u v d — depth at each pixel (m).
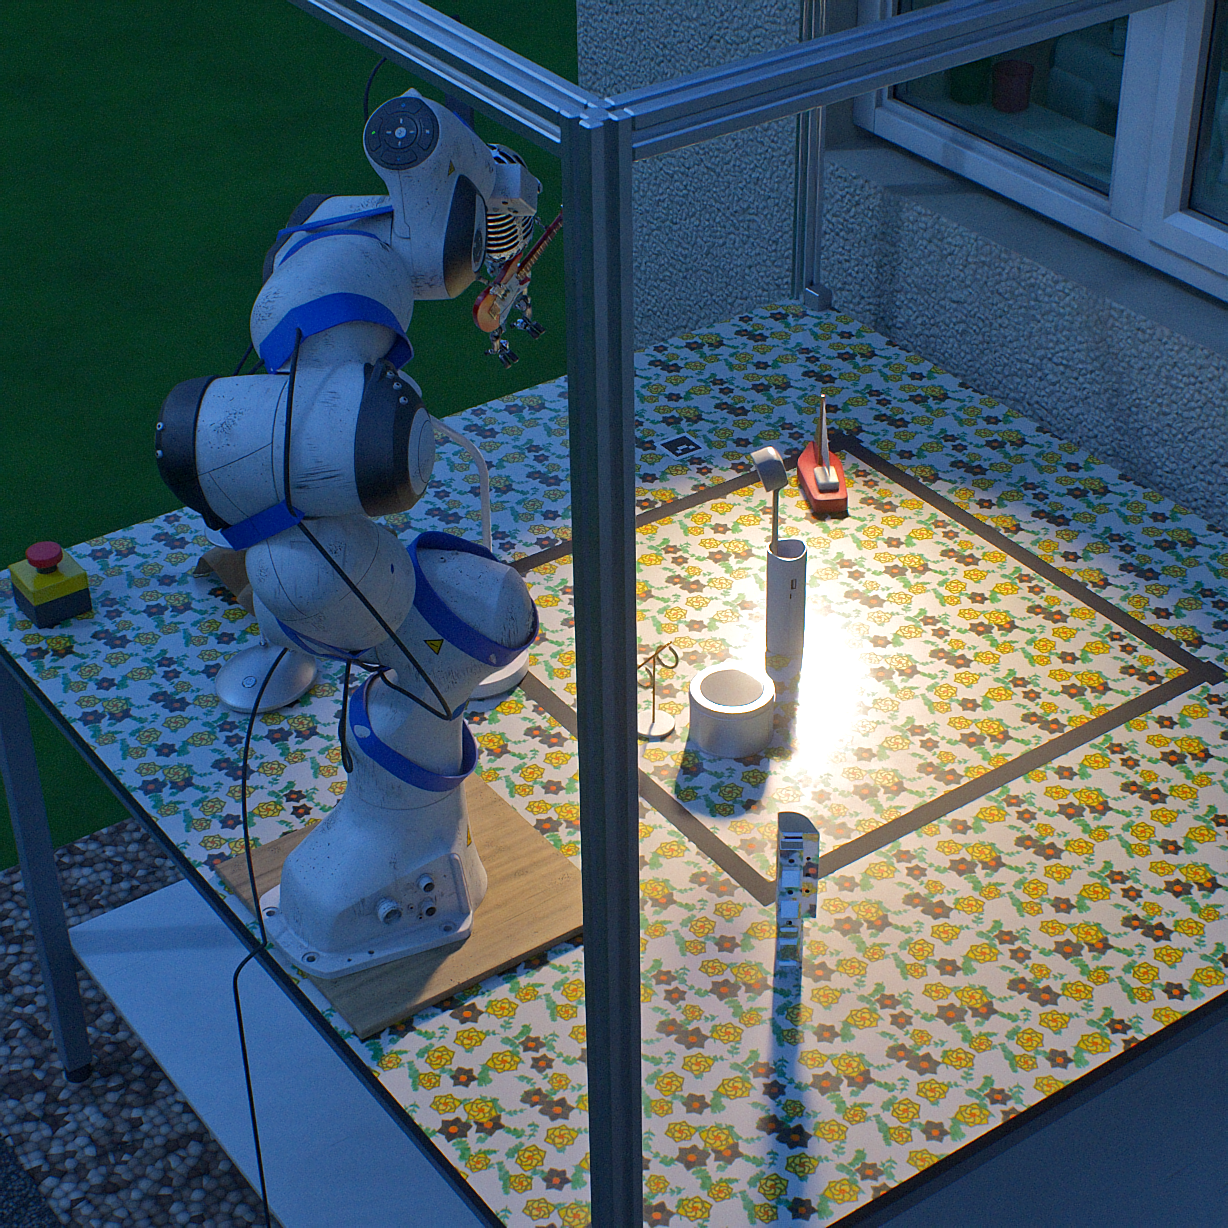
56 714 2.613
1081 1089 2.137
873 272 3.418
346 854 2.229
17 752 2.912
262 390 1.814
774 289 3.634
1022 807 2.442
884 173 3.371
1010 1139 2.123
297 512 1.822
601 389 1.399
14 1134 3.151
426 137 2.099
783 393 3.174
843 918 2.304
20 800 2.949
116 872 3.592
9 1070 3.249
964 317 3.286
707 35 3.553
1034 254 3.148
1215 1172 2.764
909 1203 2.069
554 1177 2.033
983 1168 2.773
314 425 1.792
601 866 1.604
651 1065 2.142
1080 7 1.501
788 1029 2.179
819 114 3.240
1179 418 3.006
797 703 2.596
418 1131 2.090
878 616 2.734
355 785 2.221
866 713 2.579
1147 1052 2.201
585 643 1.517
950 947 2.268
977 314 3.261
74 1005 3.157
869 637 2.699
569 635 2.709
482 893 2.316
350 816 2.244
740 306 3.724
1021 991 2.217
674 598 2.769
